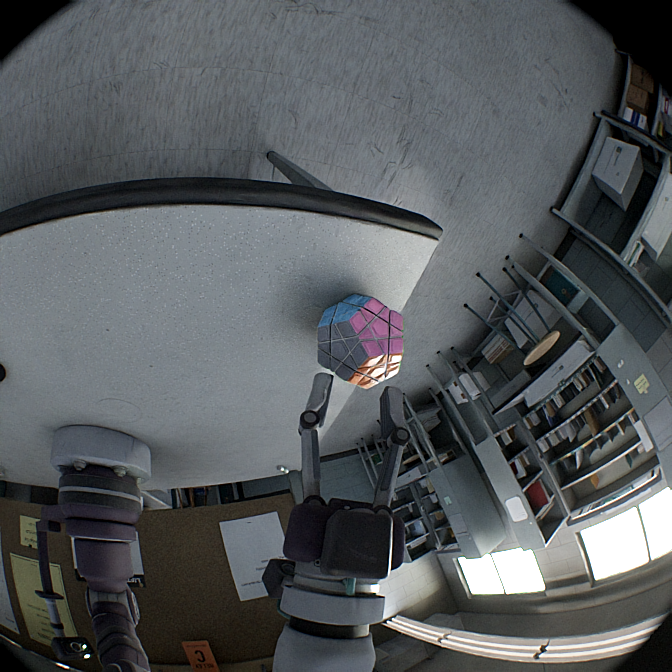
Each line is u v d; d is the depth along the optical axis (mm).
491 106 628
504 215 1166
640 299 882
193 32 268
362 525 78
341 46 426
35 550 237
